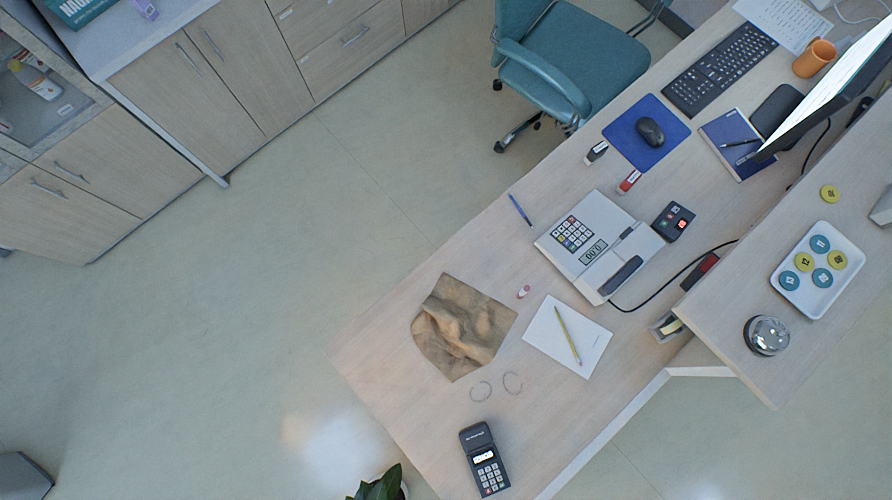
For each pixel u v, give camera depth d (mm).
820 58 1450
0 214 1536
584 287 1246
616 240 1275
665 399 1941
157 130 1668
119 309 2057
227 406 1948
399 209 2167
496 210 1369
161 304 2062
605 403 1228
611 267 1235
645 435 1905
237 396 1958
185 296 2070
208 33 1516
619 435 1906
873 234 978
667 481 1859
